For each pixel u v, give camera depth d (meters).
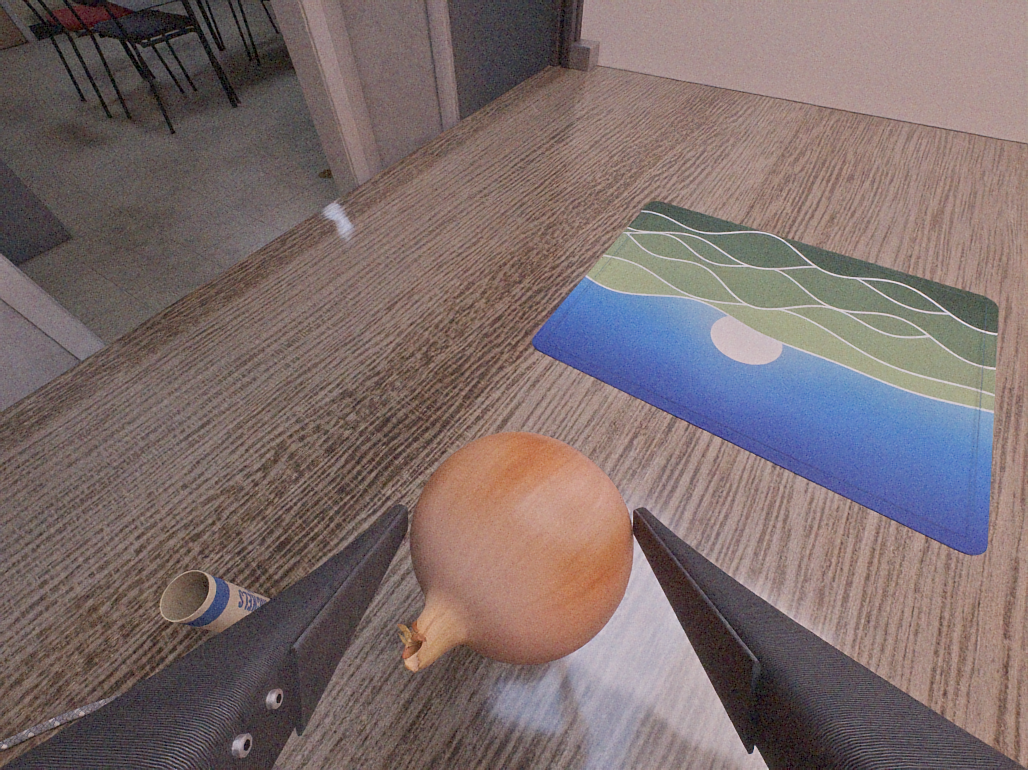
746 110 0.650
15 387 1.004
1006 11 0.500
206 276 1.754
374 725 0.232
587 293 0.424
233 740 0.058
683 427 0.332
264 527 0.299
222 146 2.449
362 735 0.229
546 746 0.224
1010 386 0.342
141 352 0.403
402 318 0.416
